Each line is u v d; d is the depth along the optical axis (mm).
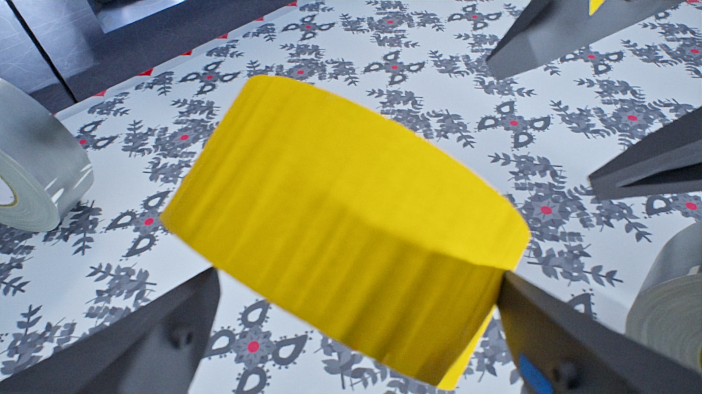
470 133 413
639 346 82
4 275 342
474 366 268
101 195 395
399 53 518
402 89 469
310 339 288
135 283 328
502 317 118
